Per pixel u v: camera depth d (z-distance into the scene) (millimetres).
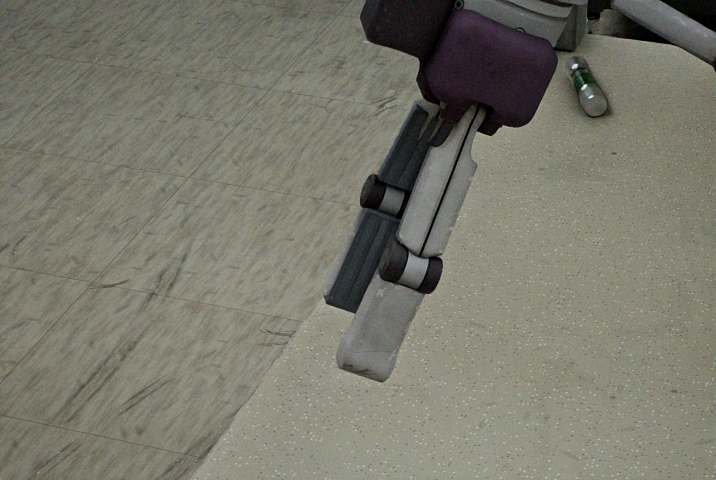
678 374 857
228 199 2757
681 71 1123
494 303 909
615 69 1126
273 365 867
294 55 3170
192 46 3206
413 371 861
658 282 923
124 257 2622
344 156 2865
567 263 940
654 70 1124
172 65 3144
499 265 939
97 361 2406
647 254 946
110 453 2241
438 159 589
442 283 925
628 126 1064
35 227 2695
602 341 880
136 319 2488
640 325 891
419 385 852
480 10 579
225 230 2681
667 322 893
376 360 606
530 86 579
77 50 3198
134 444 2256
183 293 2541
